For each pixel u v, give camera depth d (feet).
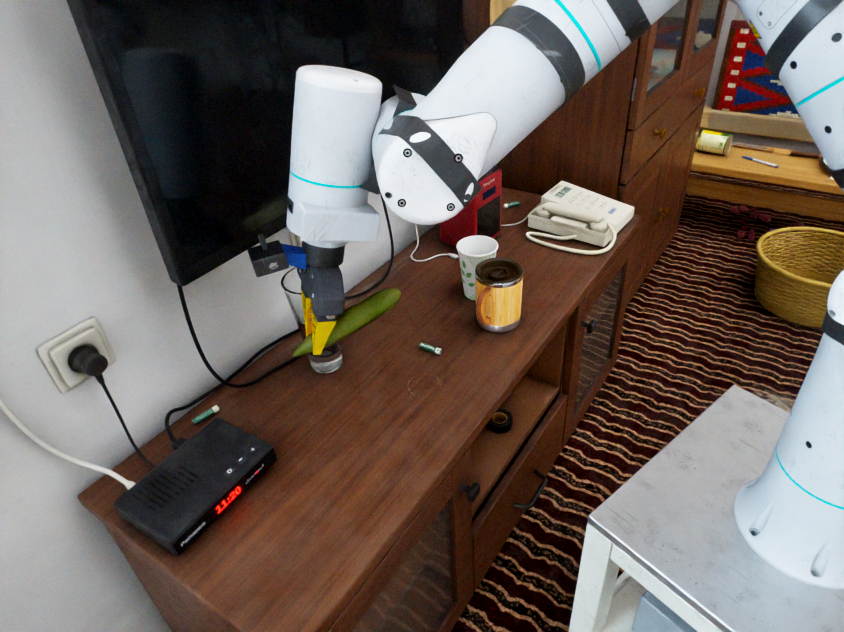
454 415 2.984
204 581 2.335
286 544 2.446
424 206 1.901
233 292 3.265
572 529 4.315
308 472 2.745
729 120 8.681
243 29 2.431
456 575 3.352
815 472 2.063
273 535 2.484
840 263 6.436
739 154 7.271
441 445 2.829
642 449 4.875
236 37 2.414
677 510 2.537
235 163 2.592
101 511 2.640
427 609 3.645
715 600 2.216
